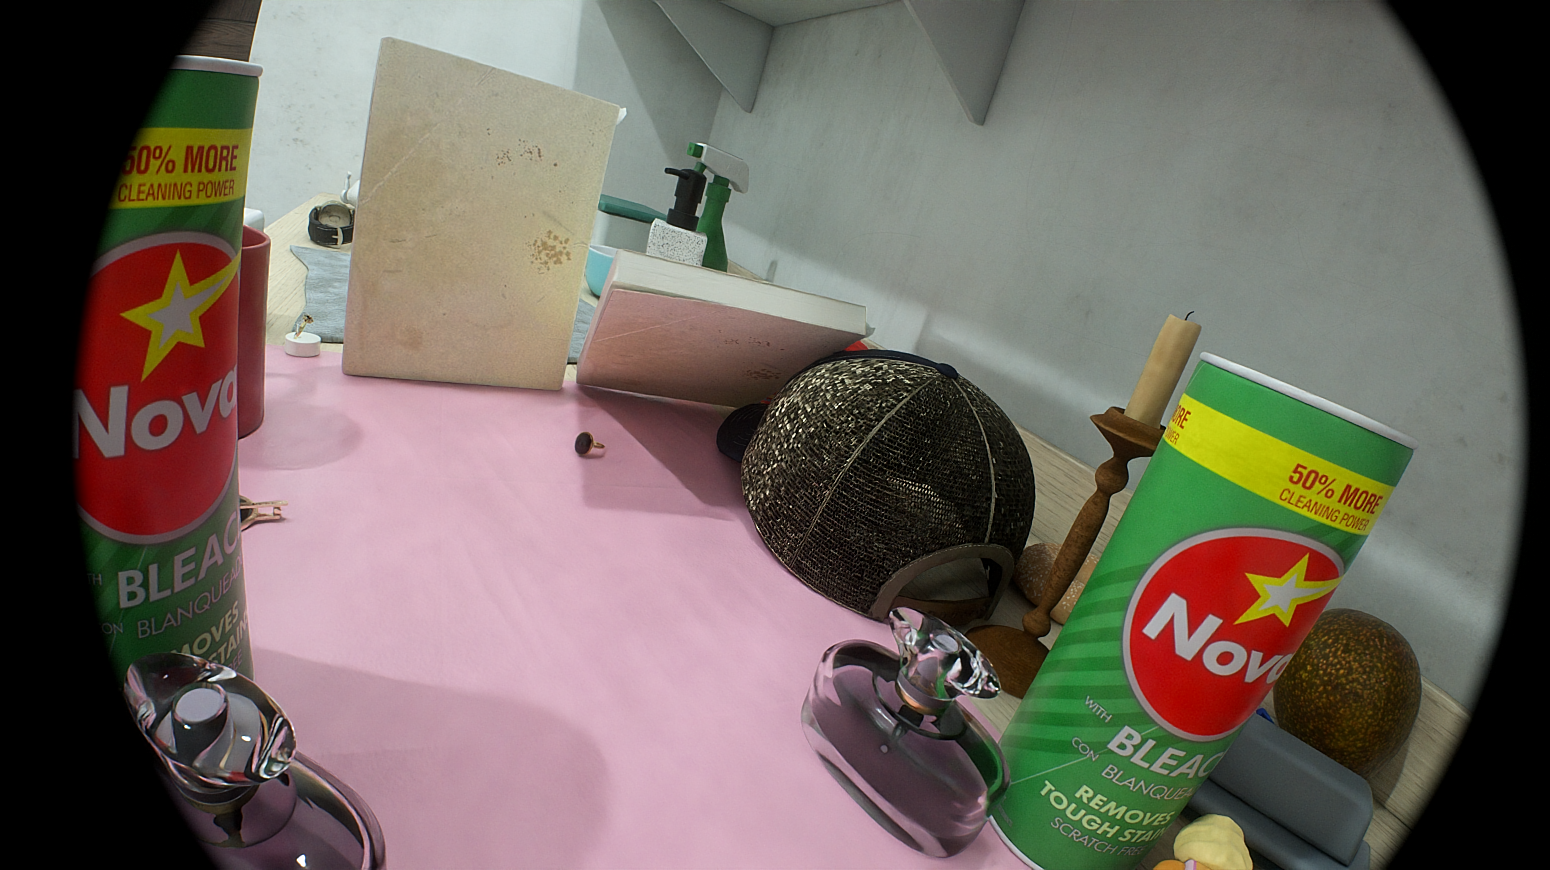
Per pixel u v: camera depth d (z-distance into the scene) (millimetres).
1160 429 269
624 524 335
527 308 440
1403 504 311
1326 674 271
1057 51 541
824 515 321
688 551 330
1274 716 343
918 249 683
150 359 108
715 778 206
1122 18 485
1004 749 226
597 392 502
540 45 1035
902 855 198
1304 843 224
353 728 177
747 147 1082
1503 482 264
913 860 197
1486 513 272
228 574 147
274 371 363
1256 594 162
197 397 123
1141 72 470
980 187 612
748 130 1085
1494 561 264
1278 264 380
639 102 1152
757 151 1046
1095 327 495
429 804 164
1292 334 371
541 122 392
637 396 522
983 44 572
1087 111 512
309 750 164
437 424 371
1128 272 473
